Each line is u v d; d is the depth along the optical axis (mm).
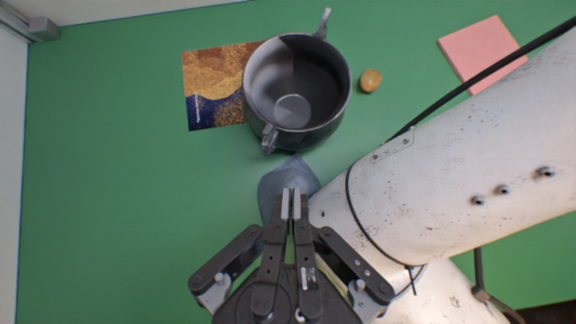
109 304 462
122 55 565
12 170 493
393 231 194
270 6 590
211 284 142
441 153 165
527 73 137
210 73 555
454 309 231
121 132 528
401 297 234
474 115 155
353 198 224
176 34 575
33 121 533
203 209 496
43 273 472
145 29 578
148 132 528
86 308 460
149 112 537
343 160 515
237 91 546
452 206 161
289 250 480
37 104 541
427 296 232
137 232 487
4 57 513
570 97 117
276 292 133
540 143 126
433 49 566
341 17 584
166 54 565
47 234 487
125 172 511
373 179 208
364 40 571
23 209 496
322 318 121
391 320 240
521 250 479
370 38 572
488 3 590
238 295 132
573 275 470
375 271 140
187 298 463
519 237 484
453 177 158
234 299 130
